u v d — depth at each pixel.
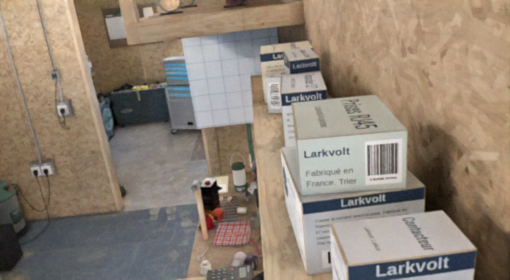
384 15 0.587
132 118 6.984
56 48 3.652
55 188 4.124
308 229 0.416
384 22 0.590
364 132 0.391
